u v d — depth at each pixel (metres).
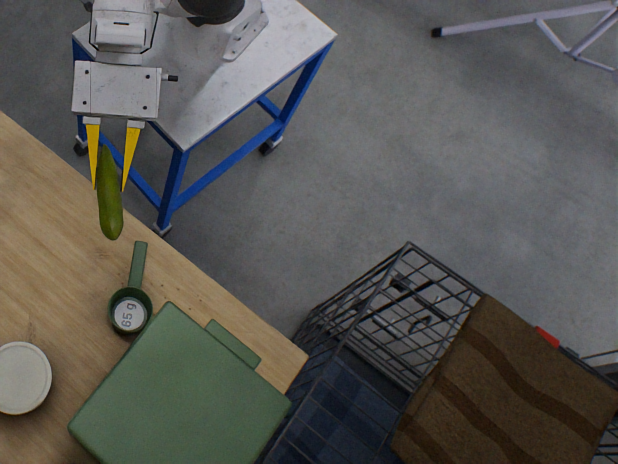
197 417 0.751
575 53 1.970
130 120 0.884
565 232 1.763
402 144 1.895
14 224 1.082
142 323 1.001
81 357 0.979
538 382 0.999
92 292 1.027
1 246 1.064
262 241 1.753
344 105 1.959
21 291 1.028
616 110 1.948
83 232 1.075
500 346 1.023
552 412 0.979
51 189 1.113
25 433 0.929
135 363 0.780
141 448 0.736
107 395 0.763
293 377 0.965
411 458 0.944
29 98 1.975
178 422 0.749
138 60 0.865
